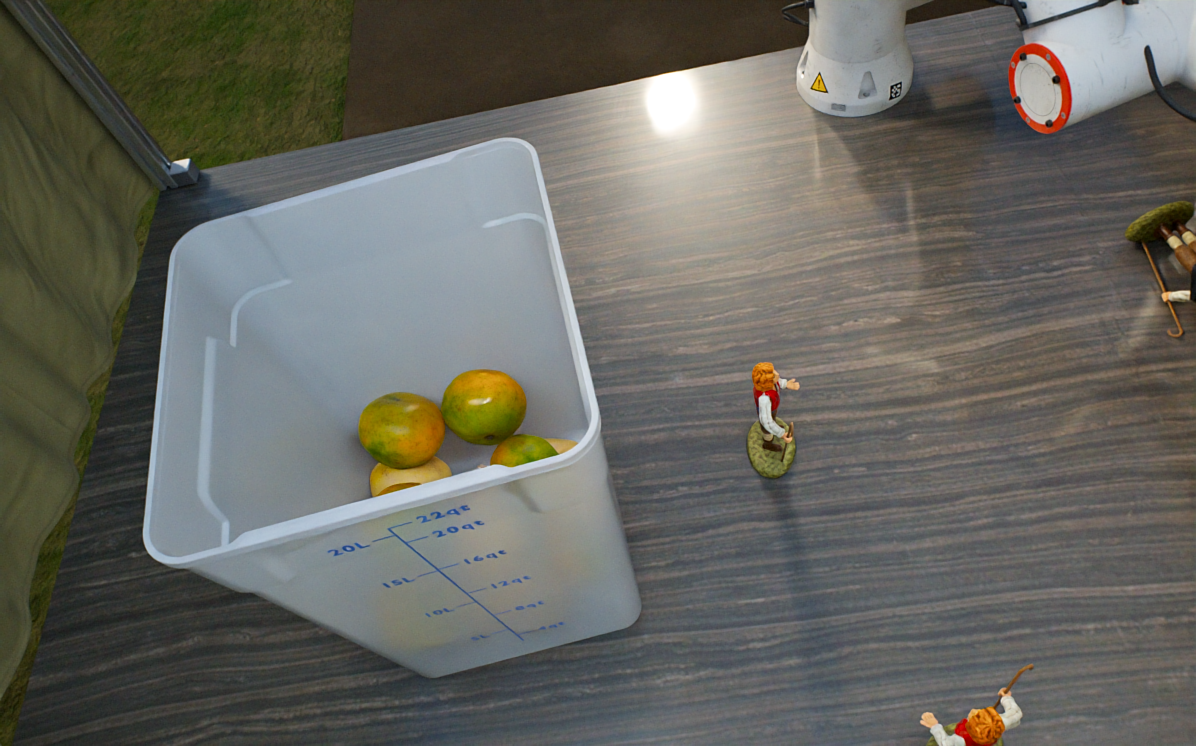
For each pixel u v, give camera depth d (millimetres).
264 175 1338
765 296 1051
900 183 1105
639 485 950
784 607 853
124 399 1149
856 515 888
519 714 845
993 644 801
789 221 1105
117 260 1234
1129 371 917
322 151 1343
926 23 1250
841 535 880
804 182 1134
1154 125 1080
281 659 919
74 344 1133
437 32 2787
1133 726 747
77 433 1125
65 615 994
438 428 845
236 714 896
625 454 973
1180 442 868
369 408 839
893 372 966
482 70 2644
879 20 1079
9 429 999
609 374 1032
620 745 813
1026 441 897
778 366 997
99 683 942
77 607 996
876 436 930
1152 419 885
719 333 1035
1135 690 761
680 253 1109
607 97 1290
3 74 1115
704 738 803
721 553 893
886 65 1136
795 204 1118
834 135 1168
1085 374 924
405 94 2650
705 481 938
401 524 565
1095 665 777
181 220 1317
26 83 1153
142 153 1309
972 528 860
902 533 870
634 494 945
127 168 1314
